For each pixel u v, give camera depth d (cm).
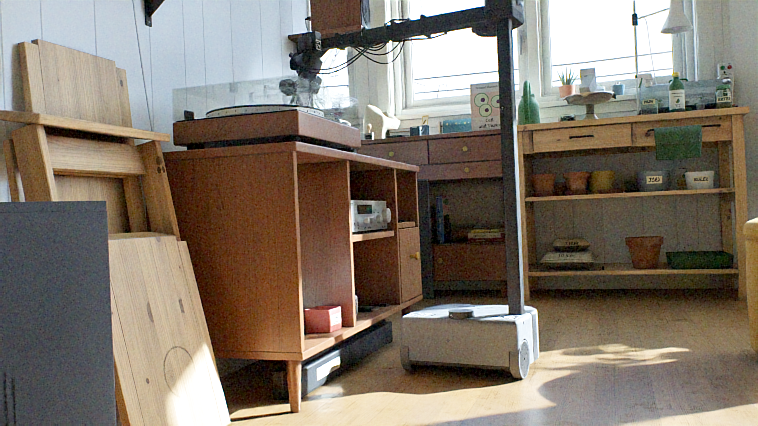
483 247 348.2
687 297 322.6
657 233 360.1
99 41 157.6
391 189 227.6
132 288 130.4
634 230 363.8
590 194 345.5
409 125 401.6
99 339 64.9
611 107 365.6
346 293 186.1
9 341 59.0
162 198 154.3
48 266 61.6
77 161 135.9
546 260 334.5
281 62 247.1
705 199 352.6
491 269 347.1
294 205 153.8
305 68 213.2
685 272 311.2
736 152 303.9
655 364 192.0
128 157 151.0
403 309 249.0
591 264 330.5
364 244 231.0
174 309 140.5
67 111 142.7
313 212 189.0
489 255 347.3
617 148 343.2
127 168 149.8
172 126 183.0
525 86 337.5
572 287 373.5
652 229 360.9
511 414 151.2
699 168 353.3
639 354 205.6
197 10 196.7
